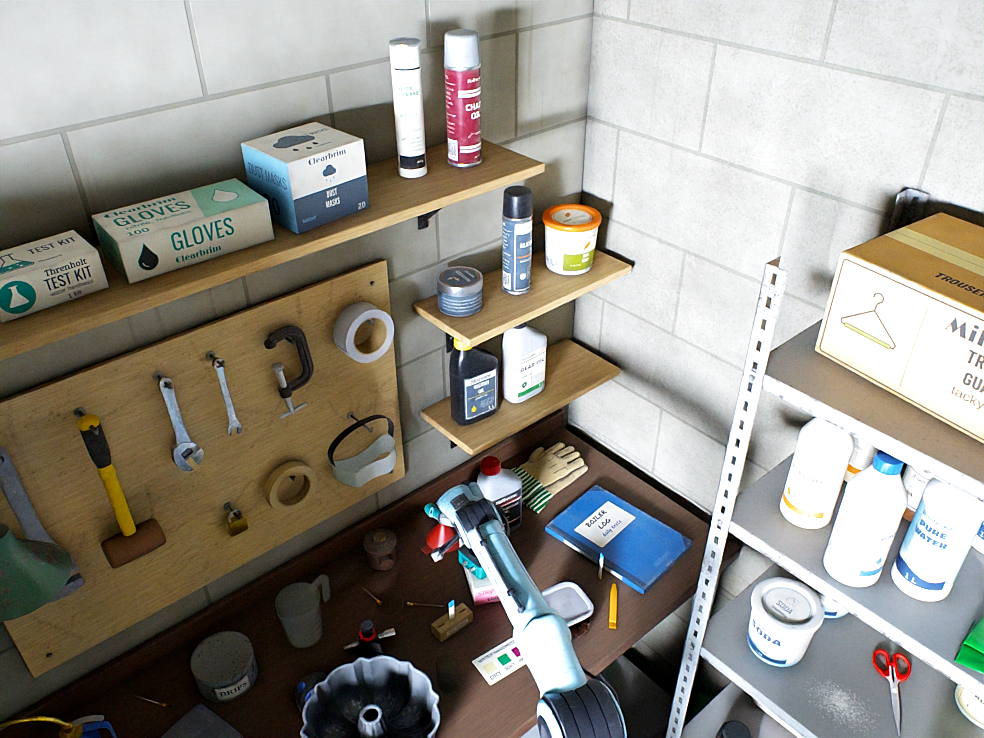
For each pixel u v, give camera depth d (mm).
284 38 1363
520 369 1954
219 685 1656
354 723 1638
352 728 1632
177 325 1469
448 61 1463
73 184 1249
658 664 2582
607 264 1962
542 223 1986
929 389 1174
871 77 1392
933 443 1137
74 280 1158
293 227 1334
